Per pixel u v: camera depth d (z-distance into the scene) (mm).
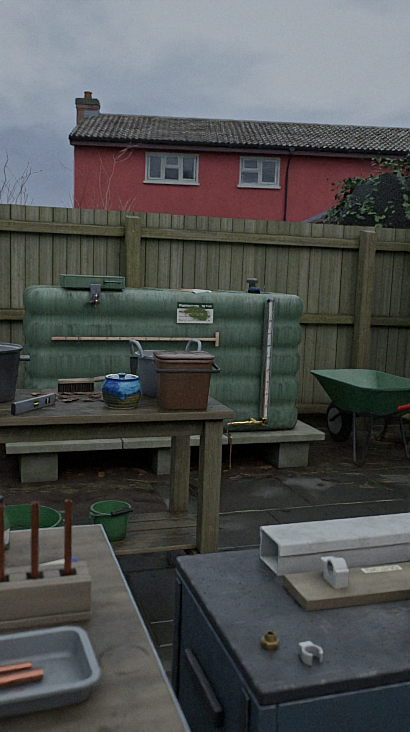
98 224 5068
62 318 4091
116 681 742
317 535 1154
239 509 3782
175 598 1164
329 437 5538
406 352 6039
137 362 2607
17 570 880
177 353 2550
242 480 4316
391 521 1234
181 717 687
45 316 4060
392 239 5830
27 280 4972
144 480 4234
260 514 3713
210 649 995
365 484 4311
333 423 5417
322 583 1059
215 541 2597
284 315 4510
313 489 4183
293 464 4638
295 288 5621
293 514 3735
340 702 846
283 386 4576
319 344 5764
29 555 1056
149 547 2578
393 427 6024
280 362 4544
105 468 4465
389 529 1194
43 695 671
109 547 1100
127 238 5000
